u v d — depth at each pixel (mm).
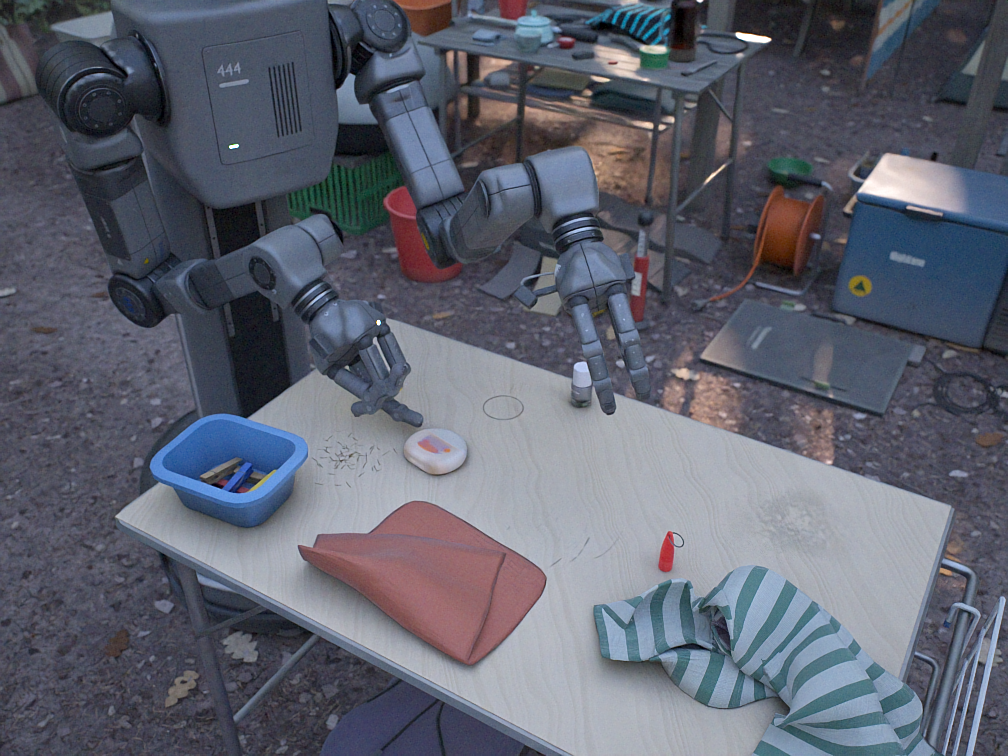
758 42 2970
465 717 1530
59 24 4984
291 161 1516
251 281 1266
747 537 1154
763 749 910
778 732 924
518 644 1017
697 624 1010
